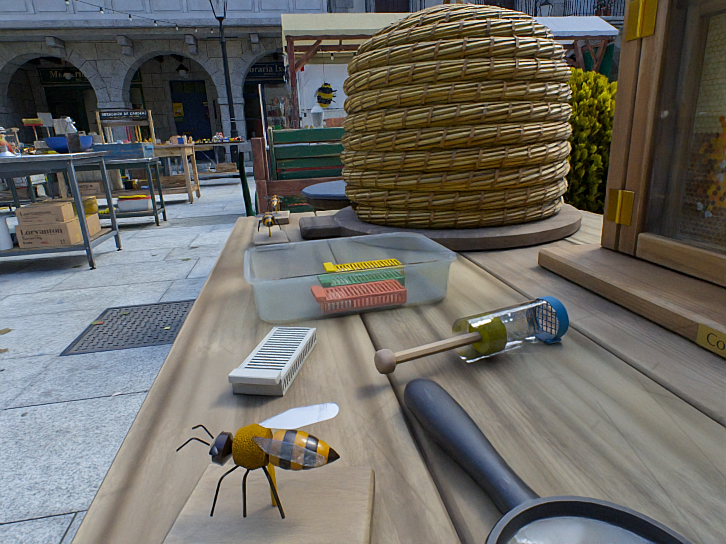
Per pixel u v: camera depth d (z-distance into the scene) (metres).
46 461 1.385
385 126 0.638
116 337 2.257
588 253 0.506
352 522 0.181
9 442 1.483
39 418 1.607
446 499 0.213
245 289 0.511
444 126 0.607
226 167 9.404
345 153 0.739
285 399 0.294
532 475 0.220
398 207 0.665
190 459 0.243
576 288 0.465
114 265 3.595
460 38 0.596
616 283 0.415
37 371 1.946
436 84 0.597
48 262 3.790
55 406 1.677
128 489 0.224
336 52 7.386
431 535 0.190
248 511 0.189
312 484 0.201
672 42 0.433
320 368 0.331
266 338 0.354
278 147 2.049
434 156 0.613
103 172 3.893
